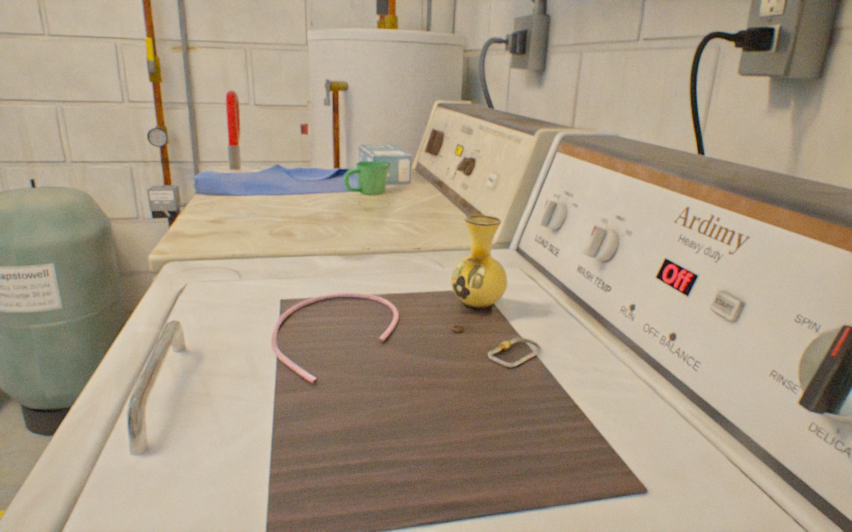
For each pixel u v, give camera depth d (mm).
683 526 344
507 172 929
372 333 571
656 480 382
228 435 413
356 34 1509
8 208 1592
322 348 537
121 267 2062
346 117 1593
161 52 1869
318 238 888
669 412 460
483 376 498
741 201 484
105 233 1765
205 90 1935
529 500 356
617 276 614
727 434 436
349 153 1621
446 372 503
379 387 475
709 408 459
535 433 422
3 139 1851
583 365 529
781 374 409
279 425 421
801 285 413
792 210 437
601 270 644
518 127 942
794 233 429
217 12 1867
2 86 1803
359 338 559
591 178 714
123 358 515
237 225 942
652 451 412
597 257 637
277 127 2024
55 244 1621
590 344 571
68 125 1878
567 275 707
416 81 1562
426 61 1559
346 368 503
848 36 598
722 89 770
